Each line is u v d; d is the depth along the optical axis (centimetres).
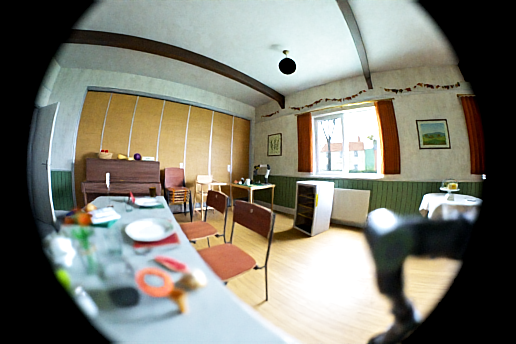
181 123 276.1
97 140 148.2
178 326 12.9
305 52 172.5
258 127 409.5
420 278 40.4
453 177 69.2
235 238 191.6
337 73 209.2
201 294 24.5
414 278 45.3
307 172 291.2
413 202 126.2
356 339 24.7
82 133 122.1
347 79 215.3
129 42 94.3
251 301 76.0
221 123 348.6
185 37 134.1
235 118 378.9
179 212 271.8
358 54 134.1
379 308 39.6
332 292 74.9
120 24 65.1
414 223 11.8
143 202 92.7
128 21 67.9
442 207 53.0
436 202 62.2
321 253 141.6
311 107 281.9
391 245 12.0
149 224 57.3
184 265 34.4
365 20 77.3
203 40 148.0
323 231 201.6
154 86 219.4
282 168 341.6
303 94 297.8
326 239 176.2
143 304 14.8
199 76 244.9
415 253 9.4
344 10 68.3
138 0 47.2
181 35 128.2
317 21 106.3
